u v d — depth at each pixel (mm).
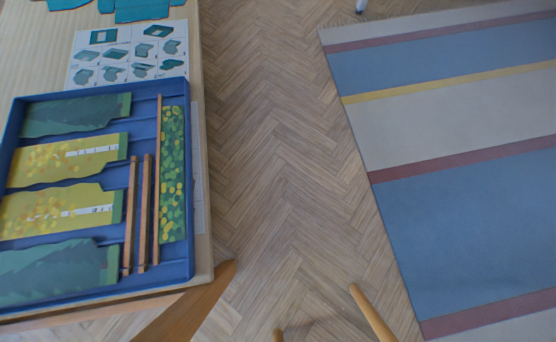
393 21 804
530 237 556
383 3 844
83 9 554
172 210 374
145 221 361
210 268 360
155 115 440
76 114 436
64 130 424
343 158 633
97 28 532
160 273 352
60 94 443
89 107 442
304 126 667
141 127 439
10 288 335
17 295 332
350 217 578
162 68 492
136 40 519
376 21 804
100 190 386
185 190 397
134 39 520
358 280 529
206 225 381
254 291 521
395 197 589
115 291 336
